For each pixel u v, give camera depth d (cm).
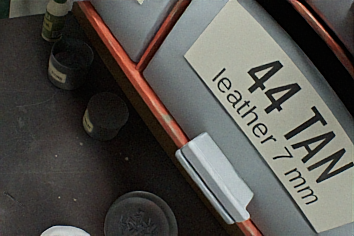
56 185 29.0
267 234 11.3
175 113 13.1
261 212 11.1
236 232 37.3
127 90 44.8
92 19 15.1
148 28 12.5
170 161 42.4
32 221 24.2
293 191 9.6
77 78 37.9
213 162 10.8
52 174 29.6
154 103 13.5
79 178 31.6
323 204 8.7
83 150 34.6
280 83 8.8
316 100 8.0
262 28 8.6
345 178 7.8
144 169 38.6
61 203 28.0
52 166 30.3
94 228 28.4
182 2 10.7
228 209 9.3
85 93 40.9
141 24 12.7
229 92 10.4
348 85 21.0
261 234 11.8
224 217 9.6
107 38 14.6
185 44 11.2
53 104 36.0
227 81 10.3
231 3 9.1
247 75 9.6
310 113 8.3
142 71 14.5
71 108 37.6
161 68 12.7
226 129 11.2
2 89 31.8
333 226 8.5
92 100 35.3
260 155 10.3
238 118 10.5
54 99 36.6
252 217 11.6
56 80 37.1
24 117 31.8
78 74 37.1
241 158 11.1
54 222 25.9
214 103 11.2
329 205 8.5
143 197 33.3
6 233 21.3
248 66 9.4
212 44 10.2
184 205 38.3
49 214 26.1
